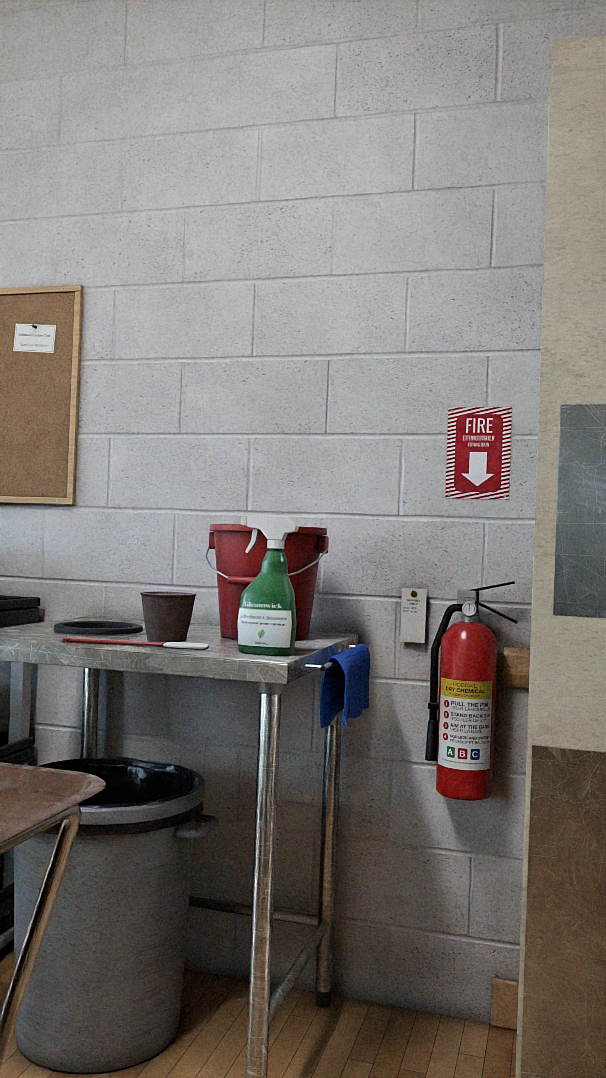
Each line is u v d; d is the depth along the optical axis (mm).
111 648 1752
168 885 1933
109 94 2443
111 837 1845
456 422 2168
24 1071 1865
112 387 2425
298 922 2188
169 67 2396
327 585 2250
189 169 2374
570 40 1713
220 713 2323
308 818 2253
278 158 2306
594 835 1674
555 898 1691
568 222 1708
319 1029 2068
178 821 1924
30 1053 1897
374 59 2241
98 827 1832
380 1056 1967
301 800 2259
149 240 2403
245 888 2296
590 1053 1669
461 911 2145
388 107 2229
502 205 2148
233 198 2339
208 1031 2042
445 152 2188
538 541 1713
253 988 1673
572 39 1712
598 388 1688
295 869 2260
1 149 2534
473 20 2175
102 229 2442
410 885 2180
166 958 1943
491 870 2128
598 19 2095
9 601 2300
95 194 2450
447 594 2168
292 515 2279
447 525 2171
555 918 1691
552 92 1721
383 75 2234
